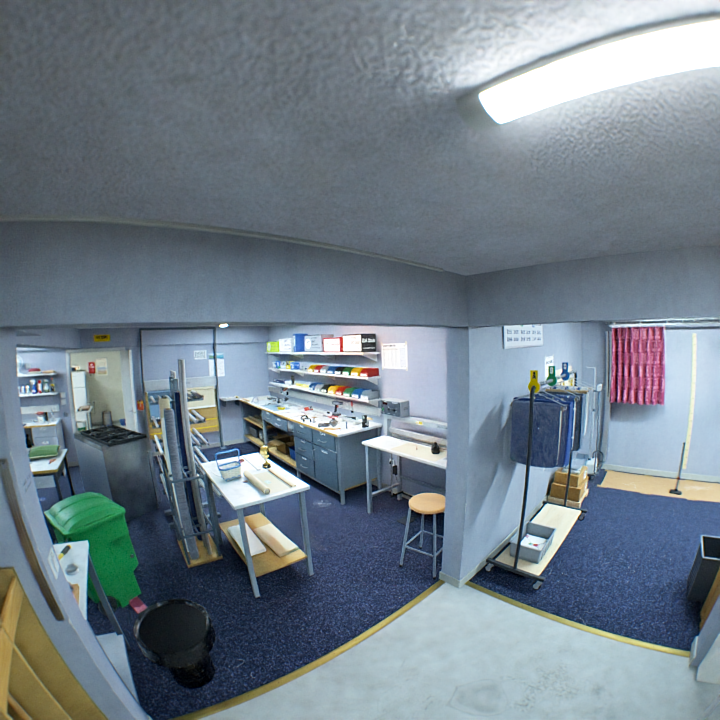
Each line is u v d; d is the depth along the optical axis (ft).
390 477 13.177
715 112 0.954
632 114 1.291
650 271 3.982
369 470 11.289
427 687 4.022
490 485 7.620
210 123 1.562
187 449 8.334
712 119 1.022
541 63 1.078
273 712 3.381
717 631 2.368
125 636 4.299
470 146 1.990
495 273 6.190
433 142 1.969
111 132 1.365
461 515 6.948
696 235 2.933
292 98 1.462
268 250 3.828
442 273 6.150
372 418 12.563
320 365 16.234
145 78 1.048
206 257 3.319
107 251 2.585
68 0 0.428
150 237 2.882
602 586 5.763
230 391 19.945
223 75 1.188
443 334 10.967
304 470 14.021
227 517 10.613
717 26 0.409
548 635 4.767
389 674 4.408
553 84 1.112
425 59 1.194
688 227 2.756
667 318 3.954
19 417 2.242
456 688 3.915
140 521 9.371
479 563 7.528
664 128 1.305
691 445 9.707
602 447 12.741
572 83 1.066
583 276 4.872
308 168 2.294
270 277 3.859
